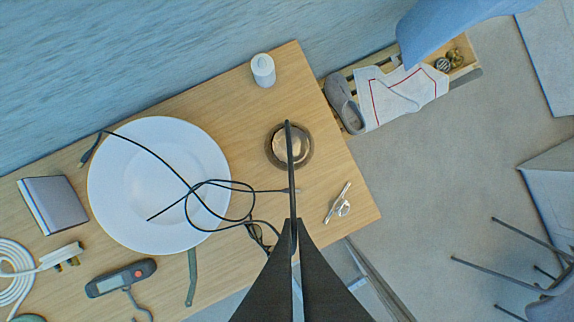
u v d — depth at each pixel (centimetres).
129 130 38.2
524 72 143.2
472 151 142.5
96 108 36.6
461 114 141.5
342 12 44.4
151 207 41.7
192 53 34.7
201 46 34.1
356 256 93.6
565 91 133.4
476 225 143.8
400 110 82.5
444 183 142.0
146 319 43.3
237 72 43.2
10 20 19.0
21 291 41.3
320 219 44.7
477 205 143.6
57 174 41.8
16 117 30.1
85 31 23.1
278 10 34.5
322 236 44.8
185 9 26.3
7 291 41.3
